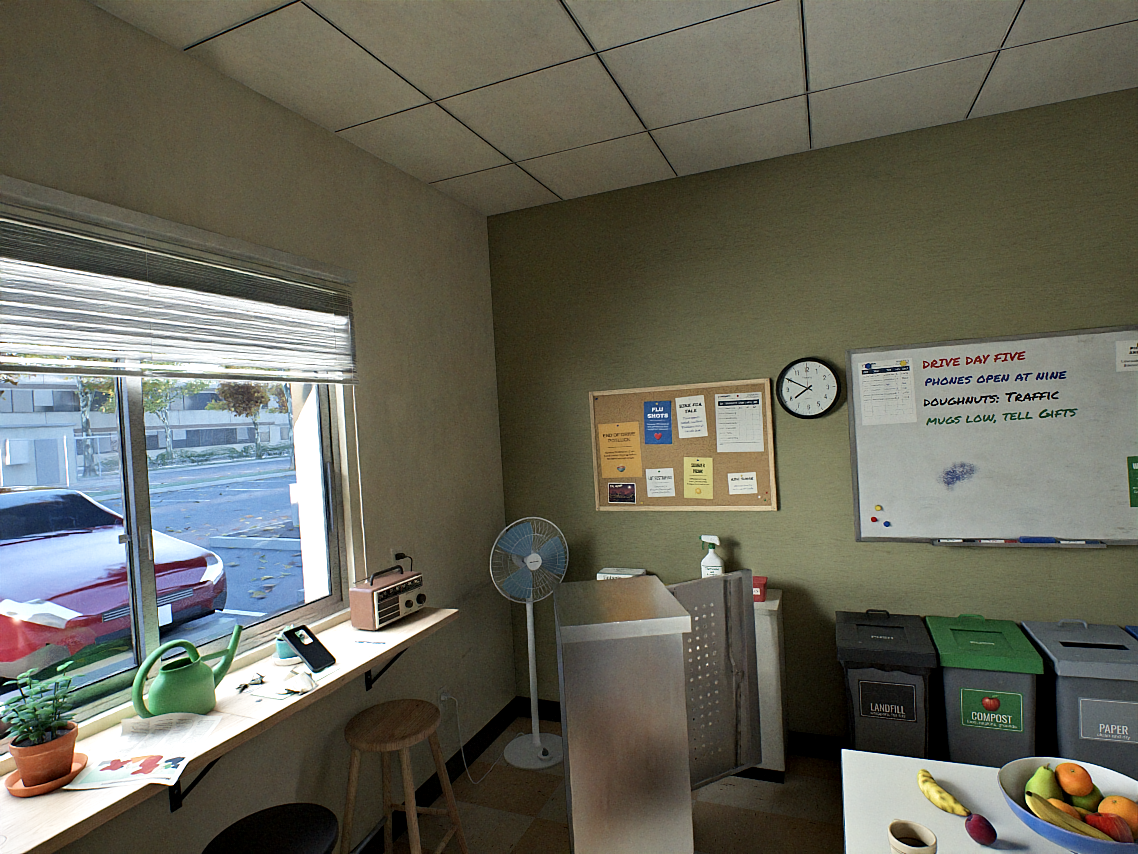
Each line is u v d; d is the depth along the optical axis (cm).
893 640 241.4
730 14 178.1
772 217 286.7
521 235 336.3
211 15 164.0
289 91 204.1
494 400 341.6
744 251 292.0
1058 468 246.7
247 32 172.2
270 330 199.5
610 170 288.5
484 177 287.9
